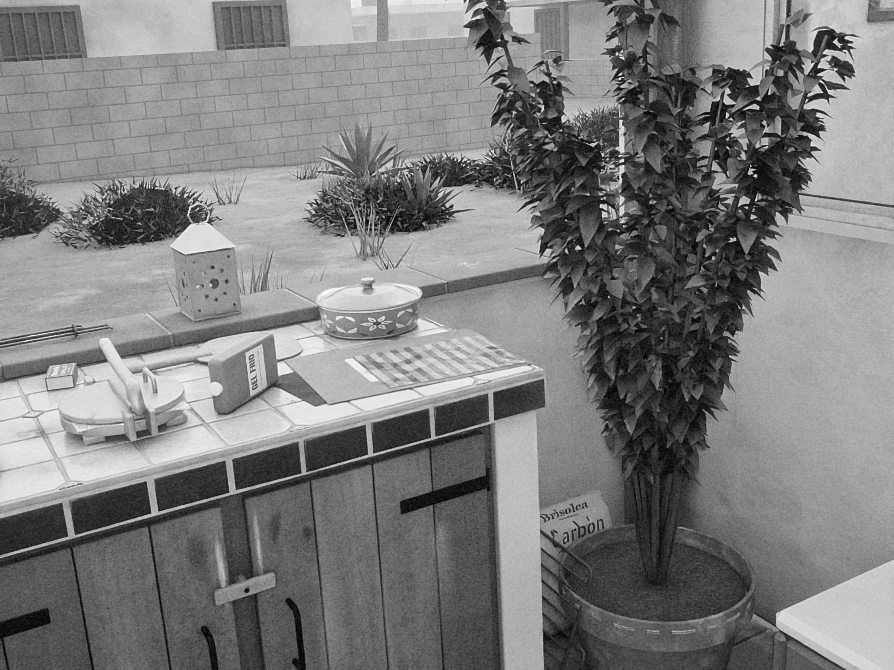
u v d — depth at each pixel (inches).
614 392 76.07
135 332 76.59
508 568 70.63
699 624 74.08
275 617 61.52
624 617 74.86
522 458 69.05
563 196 66.71
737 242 67.33
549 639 94.18
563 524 93.28
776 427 89.77
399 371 67.73
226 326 77.99
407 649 67.33
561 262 69.07
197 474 55.88
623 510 105.89
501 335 92.66
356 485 62.38
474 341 73.52
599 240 65.48
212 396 61.65
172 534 56.84
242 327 78.68
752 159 63.88
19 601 53.24
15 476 54.41
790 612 71.43
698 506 101.04
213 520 57.94
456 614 68.83
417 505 64.98
